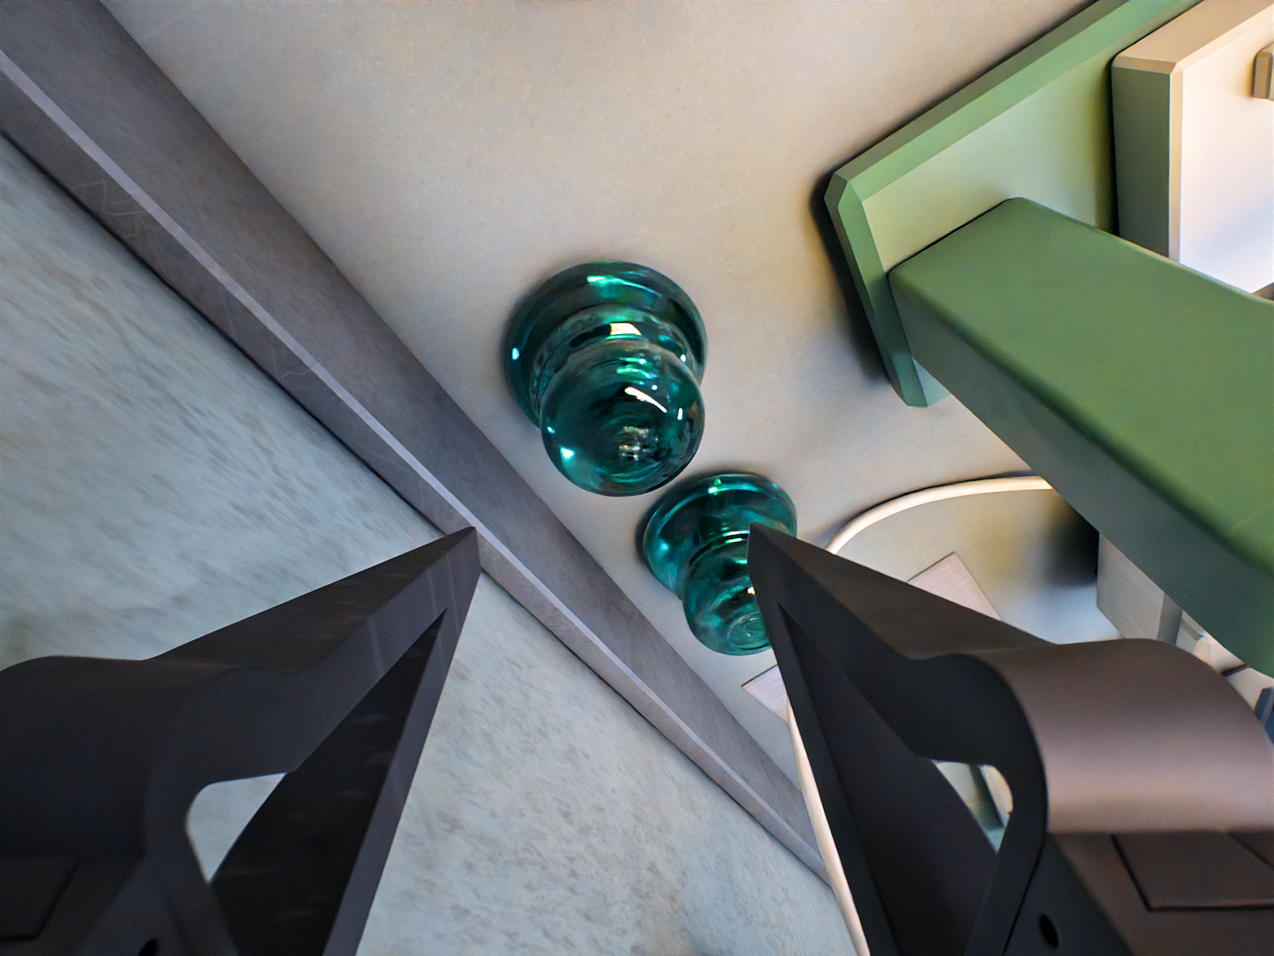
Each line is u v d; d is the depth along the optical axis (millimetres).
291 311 181
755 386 280
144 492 130
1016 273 186
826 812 91
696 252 238
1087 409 146
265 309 170
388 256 221
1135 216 214
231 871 78
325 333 192
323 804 84
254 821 82
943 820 83
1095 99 197
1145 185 202
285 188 203
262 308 169
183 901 51
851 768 87
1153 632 355
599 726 277
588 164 213
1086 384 151
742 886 348
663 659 358
